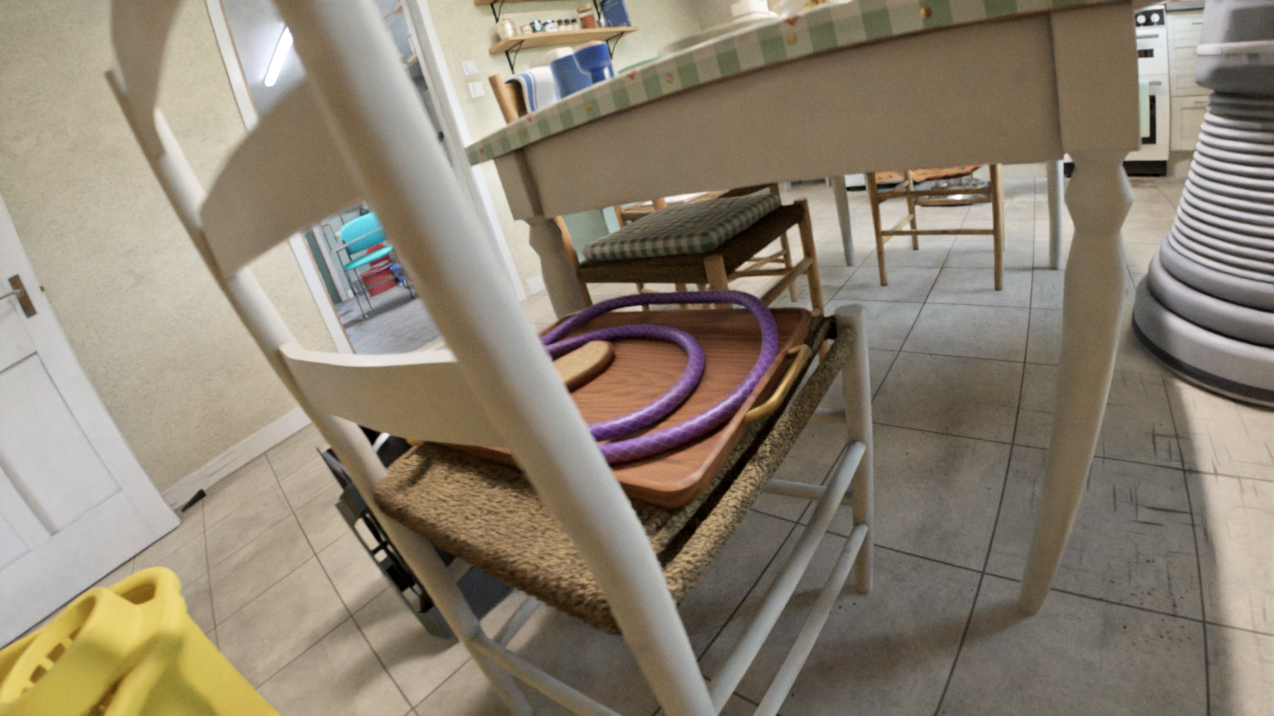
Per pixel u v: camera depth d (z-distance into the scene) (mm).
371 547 1124
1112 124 279
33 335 1085
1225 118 591
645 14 3367
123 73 209
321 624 906
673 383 480
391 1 3296
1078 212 334
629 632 259
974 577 629
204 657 424
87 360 1371
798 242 2399
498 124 2639
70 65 1170
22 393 1069
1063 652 473
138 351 1518
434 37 2275
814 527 470
